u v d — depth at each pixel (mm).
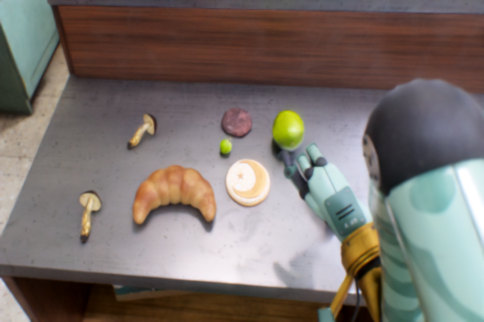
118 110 753
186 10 697
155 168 661
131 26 728
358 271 405
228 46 736
